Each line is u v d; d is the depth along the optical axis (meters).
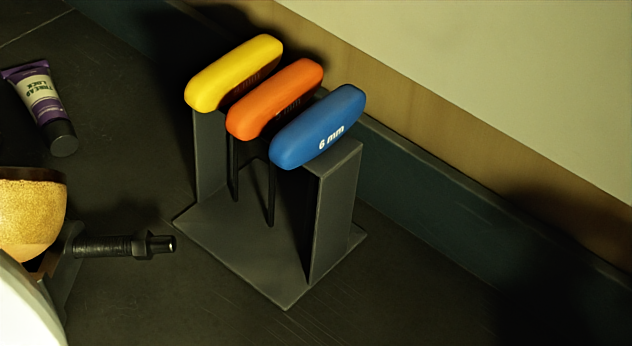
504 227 0.673
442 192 0.699
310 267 0.688
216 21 0.808
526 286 0.694
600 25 0.493
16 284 0.257
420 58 0.604
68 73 0.870
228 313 0.687
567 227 0.652
